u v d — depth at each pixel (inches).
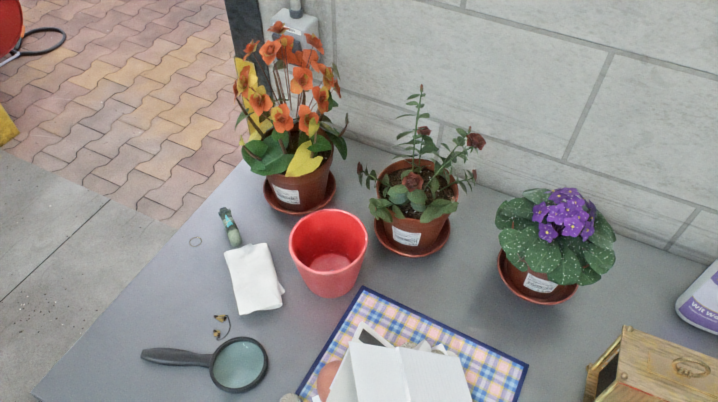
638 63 25.00
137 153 85.37
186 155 85.37
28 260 71.38
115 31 108.45
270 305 28.06
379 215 26.91
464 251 31.45
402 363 22.99
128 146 86.37
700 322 27.94
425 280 30.04
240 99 95.10
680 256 31.66
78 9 113.64
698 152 26.84
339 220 28.81
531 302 28.94
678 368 21.69
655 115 26.47
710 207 28.81
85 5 114.79
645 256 31.57
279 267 30.35
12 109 91.62
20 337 64.10
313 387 25.71
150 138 87.76
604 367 25.47
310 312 28.51
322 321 28.18
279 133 26.76
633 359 22.26
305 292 29.32
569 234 24.78
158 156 85.05
